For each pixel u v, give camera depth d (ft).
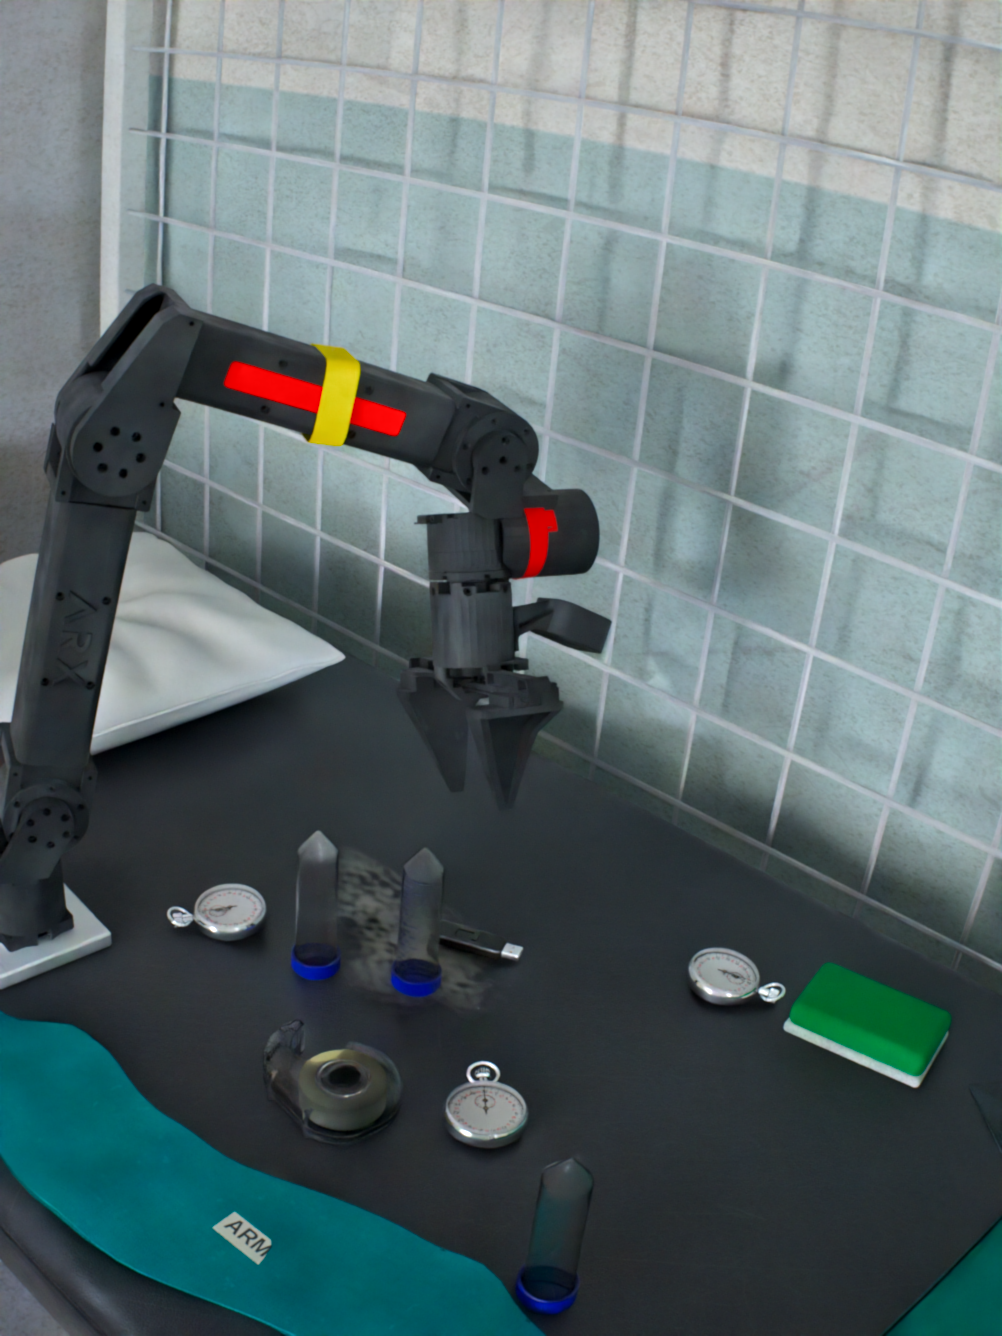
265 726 4.160
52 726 2.886
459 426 2.974
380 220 4.634
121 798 3.747
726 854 3.780
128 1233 2.422
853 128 3.406
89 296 5.791
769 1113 2.906
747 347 3.841
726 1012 3.195
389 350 4.792
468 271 4.443
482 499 3.024
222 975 3.153
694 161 3.759
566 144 4.030
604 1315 2.399
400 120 4.435
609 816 3.891
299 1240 2.469
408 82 4.360
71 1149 2.595
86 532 2.723
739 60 3.557
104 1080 2.773
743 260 3.503
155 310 2.788
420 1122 2.809
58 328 5.736
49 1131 2.636
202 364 2.664
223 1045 2.948
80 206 5.570
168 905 3.359
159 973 3.132
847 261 3.547
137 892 3.390
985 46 2.877
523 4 3.962
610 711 4.604
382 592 5.191
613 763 4.664
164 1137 2.627
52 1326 3.411
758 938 3.452
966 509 3.537
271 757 4.011
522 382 4.435
